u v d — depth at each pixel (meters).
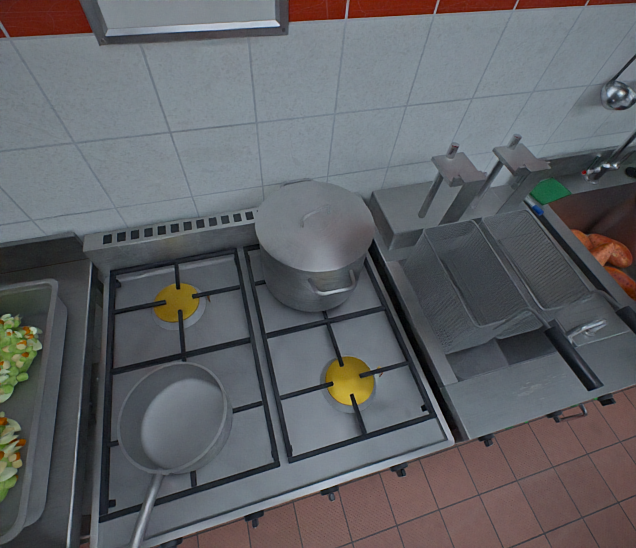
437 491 1.475
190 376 0.779
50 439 0.700
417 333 0.908
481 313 0.993
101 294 1.048
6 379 0.730
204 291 0.981
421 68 0.803
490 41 0.794
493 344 1.203
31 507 0.607
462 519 1.425
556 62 0.894
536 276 0.965
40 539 0.628
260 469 0.708
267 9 0.618
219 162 0.866
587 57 0.908
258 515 0.739
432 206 1.043
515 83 0.915
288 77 0.735
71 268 0.948
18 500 0.657
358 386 0.825
